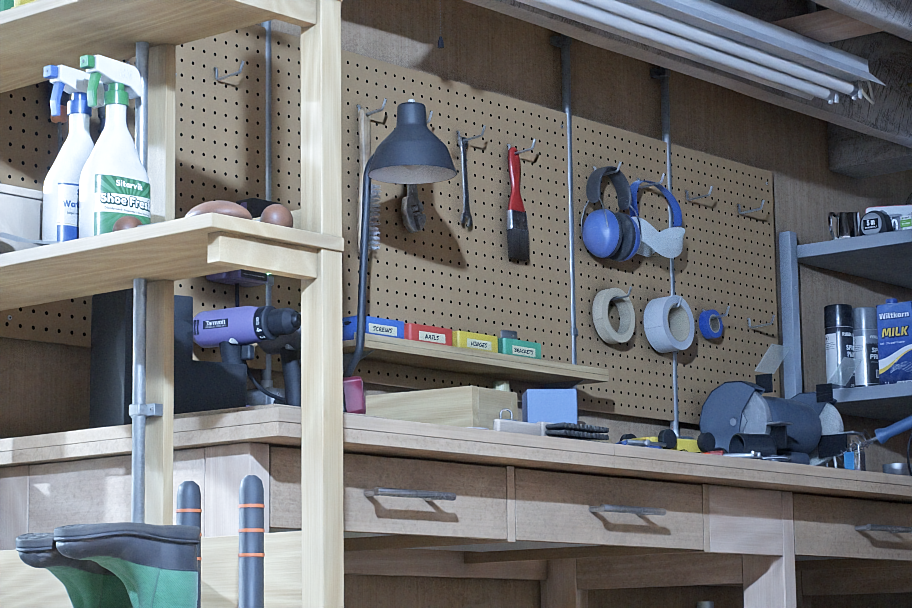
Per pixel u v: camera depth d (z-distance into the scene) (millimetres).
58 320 3515
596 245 4539
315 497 2818
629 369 4657
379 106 4151
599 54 4748
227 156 3837
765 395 5041
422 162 3716
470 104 4355
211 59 3834
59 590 3141
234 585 2919
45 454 3289
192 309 3400
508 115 4442
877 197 5582
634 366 4672
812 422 4863
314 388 2840
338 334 2864
